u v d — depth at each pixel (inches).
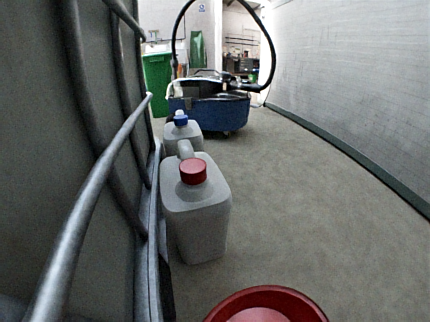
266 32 25.13
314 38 31.55
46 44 2.60
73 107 4.59
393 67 15.59
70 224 2.66
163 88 48.34
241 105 32.62
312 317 7.23
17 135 2.09
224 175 26.42
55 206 3.25
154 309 6.08
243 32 197.61
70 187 4.18
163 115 54.18
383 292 8.13
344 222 16.77
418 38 10.00
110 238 6.28
